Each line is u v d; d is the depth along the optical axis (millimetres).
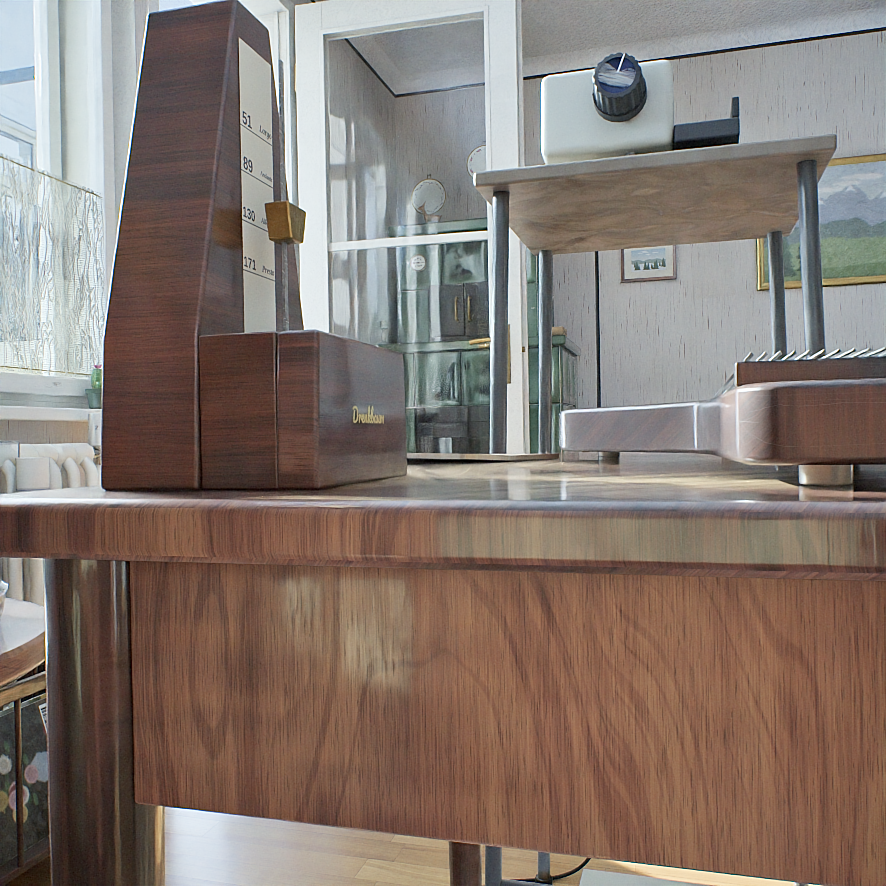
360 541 268
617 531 246
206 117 362
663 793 271
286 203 373
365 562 269
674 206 1063
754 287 3976
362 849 1481
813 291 886
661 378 4098
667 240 1252
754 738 263
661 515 243
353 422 357
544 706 282
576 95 1014
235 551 281
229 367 334
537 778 283
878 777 254
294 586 307
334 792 303
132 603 326
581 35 3967
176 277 347
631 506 246
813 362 304
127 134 2346
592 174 929
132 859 328
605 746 276
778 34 3926
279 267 408
